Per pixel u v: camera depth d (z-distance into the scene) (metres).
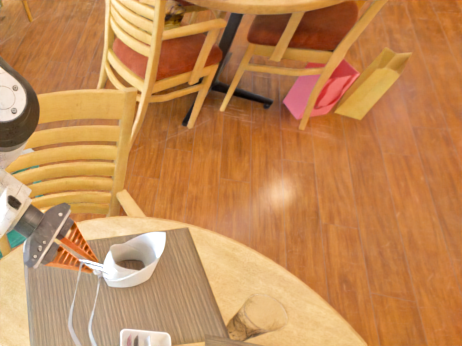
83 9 2.828
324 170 1.773
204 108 2.095
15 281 0.845
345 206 1.655
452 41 2.152
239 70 1.832
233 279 0.790
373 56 2.162
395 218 1.598
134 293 0.797
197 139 1.973
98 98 0.826
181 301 0.776
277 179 1.775
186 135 1.998
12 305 0.814
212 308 0.760
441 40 2.167
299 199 1.701
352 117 1.930
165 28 1.663
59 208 0.541
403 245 1.529
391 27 2.281
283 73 1.753
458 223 1.556
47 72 2.444
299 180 1.758
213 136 1.972
